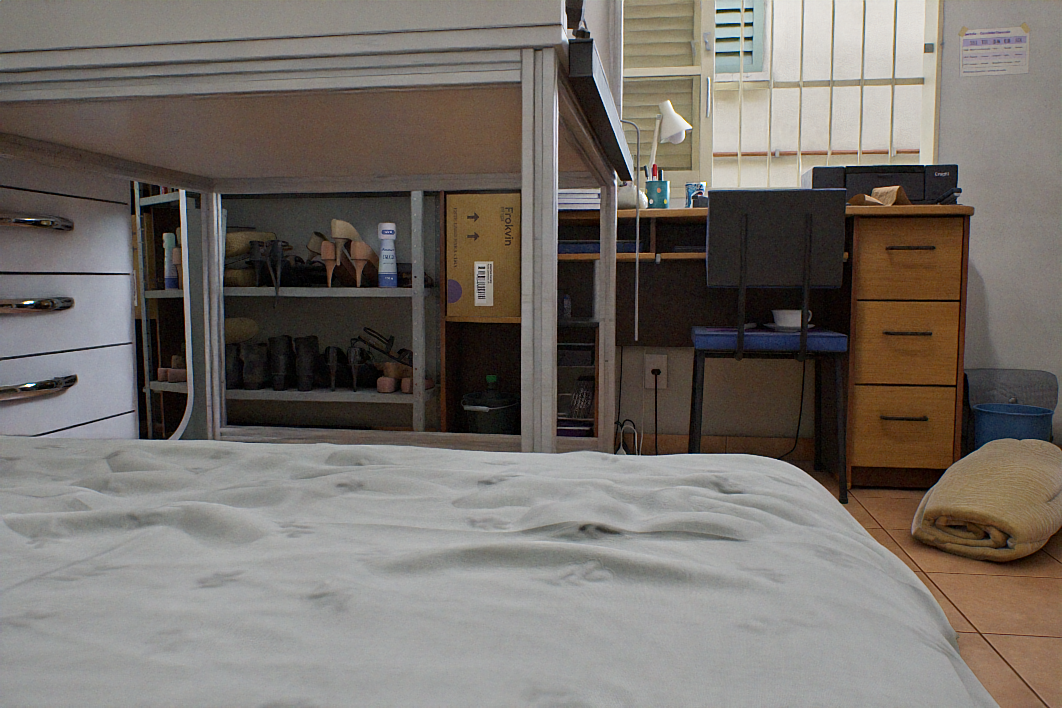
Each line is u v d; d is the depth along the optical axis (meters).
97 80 1.076
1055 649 1.438
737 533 0.400
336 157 1.867
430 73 0.997
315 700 0.247
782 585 0.337
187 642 0.286
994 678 1.334
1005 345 2.823
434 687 0.254
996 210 2.793
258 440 2.302
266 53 1.018
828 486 2.577
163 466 0.524
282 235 3.159
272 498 0.459
